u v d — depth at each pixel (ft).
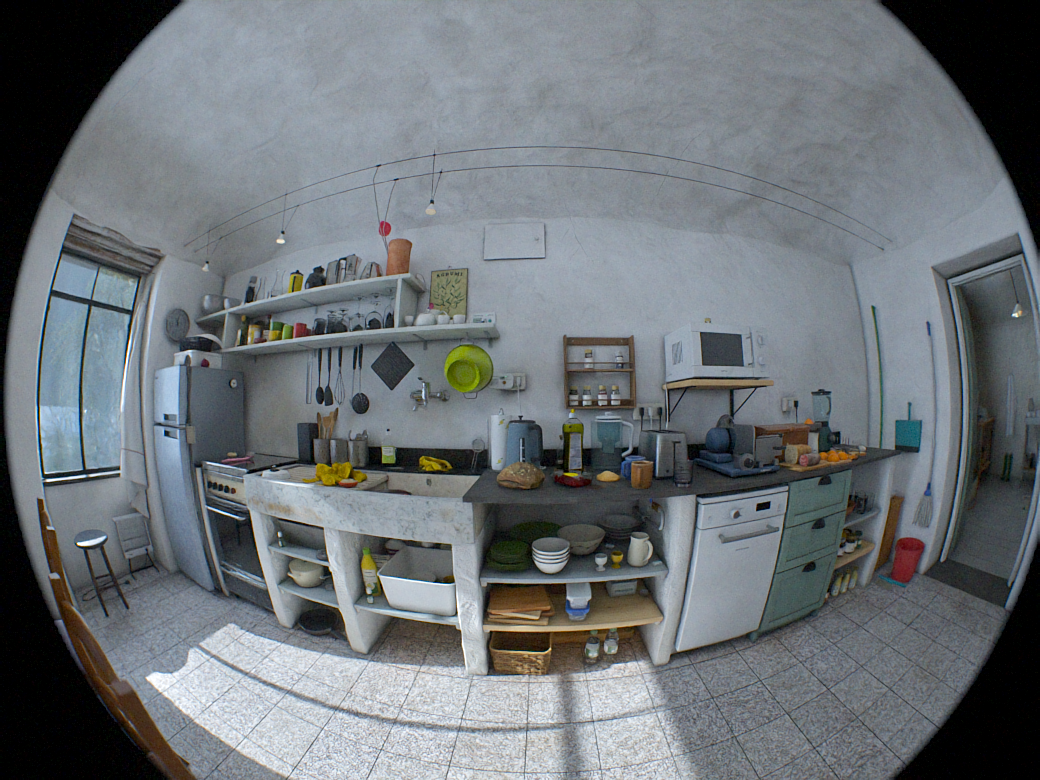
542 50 2.869
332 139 4.022
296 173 4.478
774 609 3.414
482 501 3.556
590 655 3.795
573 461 4.614
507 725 2.608
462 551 3.648
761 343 4.234
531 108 3.985
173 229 3.550
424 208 5.600
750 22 1.452
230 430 4.992
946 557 2.204
